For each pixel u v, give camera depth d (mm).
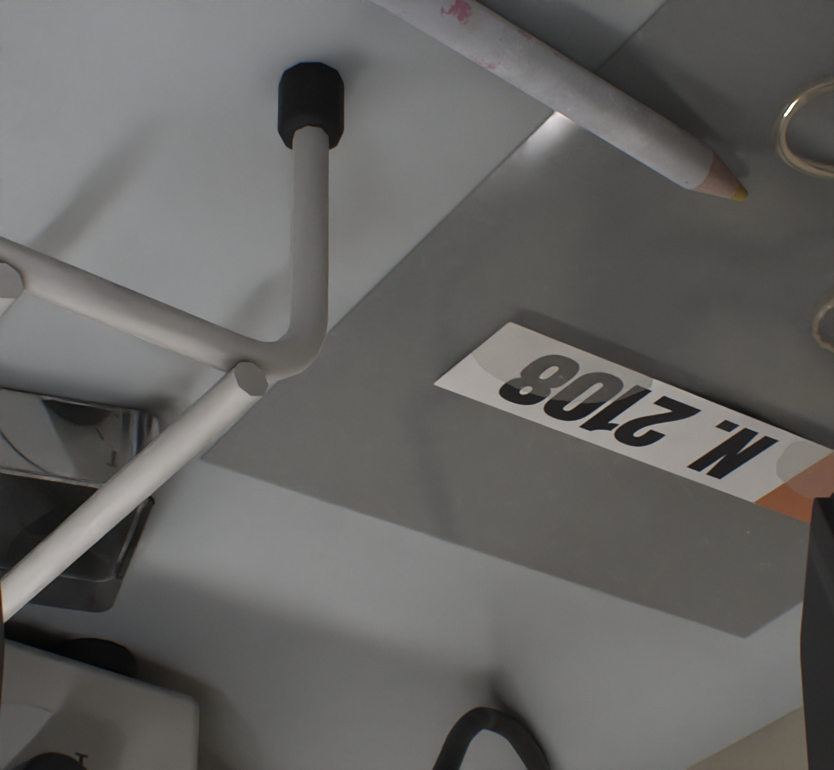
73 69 348
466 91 355
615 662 521
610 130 347
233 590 487
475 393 422
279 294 398
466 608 497
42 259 292
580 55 348
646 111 349
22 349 410
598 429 433
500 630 506
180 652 511
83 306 296
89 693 490
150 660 514
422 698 533
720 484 452
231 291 397
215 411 308
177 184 372
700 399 424
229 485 451
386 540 471
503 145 366
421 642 510
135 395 423
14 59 345
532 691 532
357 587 487
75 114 356
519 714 542
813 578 134
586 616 501
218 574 481
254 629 502
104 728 488
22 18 338
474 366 414
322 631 504
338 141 347
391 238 386
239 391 304
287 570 480
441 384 419
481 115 360
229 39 343
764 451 440
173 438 315
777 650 518
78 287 294
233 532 466
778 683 533
